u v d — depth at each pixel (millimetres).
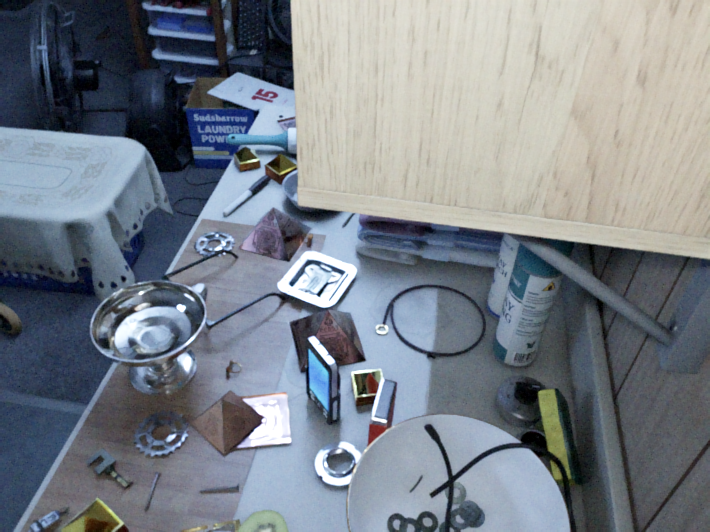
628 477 704
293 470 800
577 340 907
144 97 2635
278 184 1258
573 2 303
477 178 377
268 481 788
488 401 886
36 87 2574
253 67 2845
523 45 320
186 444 822
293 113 1469
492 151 364
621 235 387
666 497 602
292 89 2886
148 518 748
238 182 1259
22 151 2213
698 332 541
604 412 758
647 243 387
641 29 306
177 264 1075
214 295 1023
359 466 704
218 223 1160
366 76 346
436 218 403
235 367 916
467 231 1053
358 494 709
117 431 833
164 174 2801
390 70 342
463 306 1021
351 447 817
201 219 1169
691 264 617
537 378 918
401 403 879
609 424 746
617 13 303
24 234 1976
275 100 2716
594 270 959
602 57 318
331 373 770
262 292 1031
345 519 755
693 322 534
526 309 850
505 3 309
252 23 2907
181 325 871
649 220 376
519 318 865
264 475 794
